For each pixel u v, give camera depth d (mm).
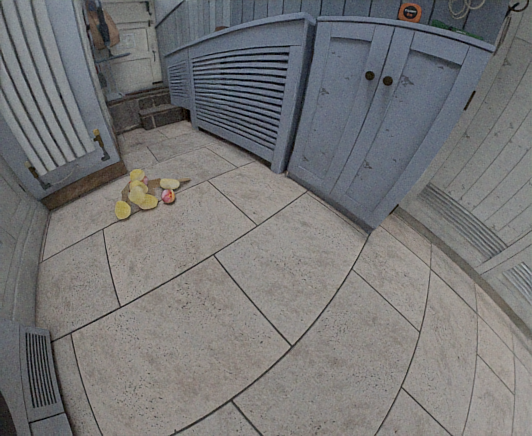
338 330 352
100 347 310
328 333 352
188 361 319
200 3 722
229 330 383
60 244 551
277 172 910
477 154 235
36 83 317
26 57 232
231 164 990
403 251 514
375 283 438
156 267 518
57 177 663
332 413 191
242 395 257
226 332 379
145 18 1202
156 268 515
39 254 495
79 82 487
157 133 1479
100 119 666
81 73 467
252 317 408
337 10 286
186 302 439
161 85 1985
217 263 536
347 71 379
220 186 832
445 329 238
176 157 1072
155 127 1631
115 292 443
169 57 1227
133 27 1214
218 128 1183
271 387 267
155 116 1546
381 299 392
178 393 256
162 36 1346
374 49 265
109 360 289
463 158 294
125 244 578
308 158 718
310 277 487
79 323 345
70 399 179
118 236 604
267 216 686
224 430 192
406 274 436
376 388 205
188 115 1773
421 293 365
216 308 429
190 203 744
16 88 287
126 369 282
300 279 485
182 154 1102
